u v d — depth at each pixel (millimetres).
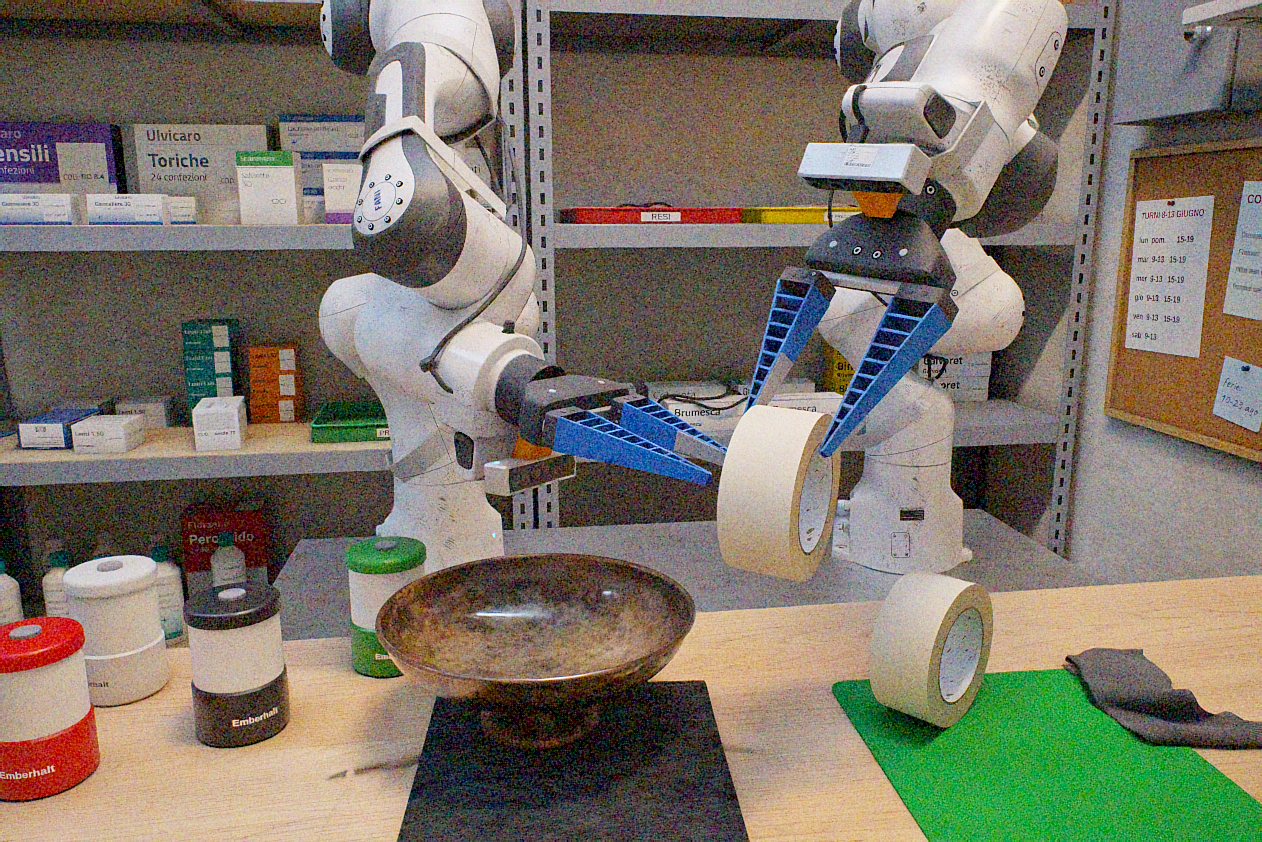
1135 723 771
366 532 2168
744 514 622
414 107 816
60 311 1971
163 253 1980
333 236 1648
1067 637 944
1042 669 877
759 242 1771
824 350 2191
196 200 1832
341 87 1970
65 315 1974
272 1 1559
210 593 765
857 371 641
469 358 784
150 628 825
